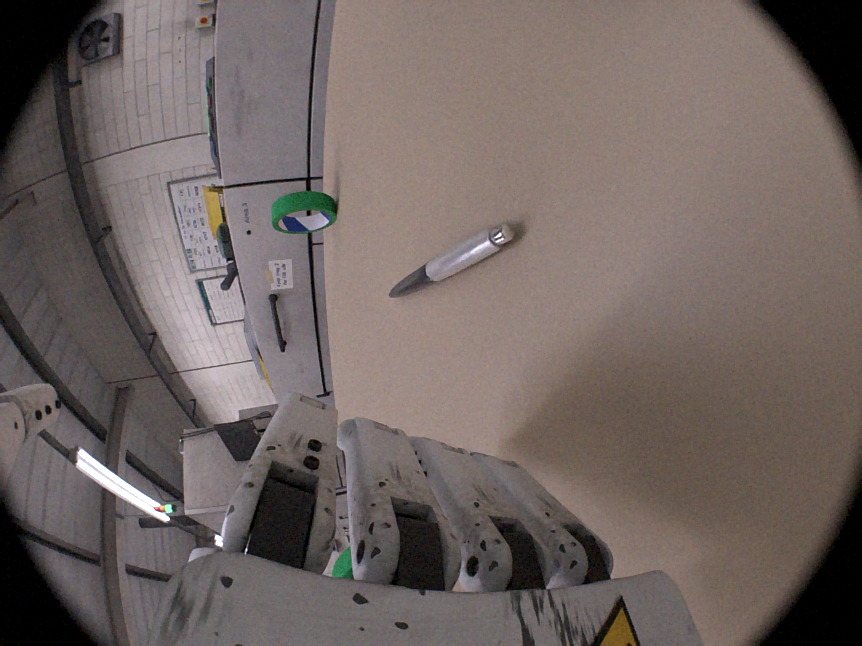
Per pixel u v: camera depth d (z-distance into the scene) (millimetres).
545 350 95
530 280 97
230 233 699
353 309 406
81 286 2004
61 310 1983
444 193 138
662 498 58
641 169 55
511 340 111
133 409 3325
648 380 62
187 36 1244
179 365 3236
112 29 806
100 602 1204
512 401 115
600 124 61
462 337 144
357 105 265
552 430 95
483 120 101
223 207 1045
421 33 127
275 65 479
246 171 618
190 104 1629
